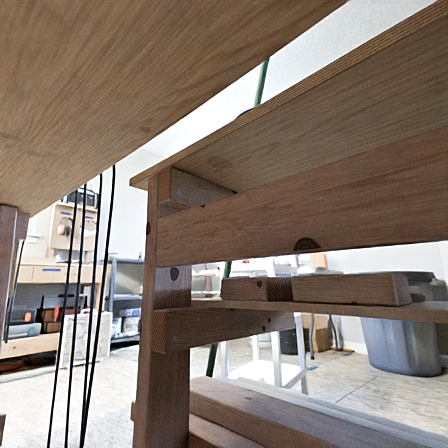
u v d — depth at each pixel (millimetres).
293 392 666
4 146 523
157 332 457
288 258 3296
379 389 1714
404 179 245
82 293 2884
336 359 2401
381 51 275
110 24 288
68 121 446
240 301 460
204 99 394
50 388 1781
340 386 1747
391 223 246
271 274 1252
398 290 335
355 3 1958
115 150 533
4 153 549
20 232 926
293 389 1679
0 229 823
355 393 1638
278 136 413
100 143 509
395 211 246
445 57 285
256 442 463
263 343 2783
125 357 2496
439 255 2375
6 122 451
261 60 331
